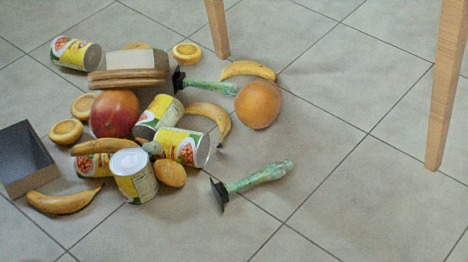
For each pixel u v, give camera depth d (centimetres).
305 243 117.7
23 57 160.5
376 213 122.4
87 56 152.0
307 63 156.3
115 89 135.5
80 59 150.5
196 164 128.2
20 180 124.8
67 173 131.6
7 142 132.2
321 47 160.9
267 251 116.6
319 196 125.7
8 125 142.5
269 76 150.2
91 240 119.2
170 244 118.2
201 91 149.5
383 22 168.2
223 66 156.2
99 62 157.1
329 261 114.8
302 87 149.8
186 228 120.8
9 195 125.0
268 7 174.5
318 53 159.1
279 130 139.5
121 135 133.3
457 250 115.9
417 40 162.2
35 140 132.9
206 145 132.3
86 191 124.9
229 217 122.4
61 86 152.0
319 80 151.5
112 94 133.6
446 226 119.8
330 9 173.2
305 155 133.9
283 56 158.6
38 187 128.7
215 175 130.3
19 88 151.8
